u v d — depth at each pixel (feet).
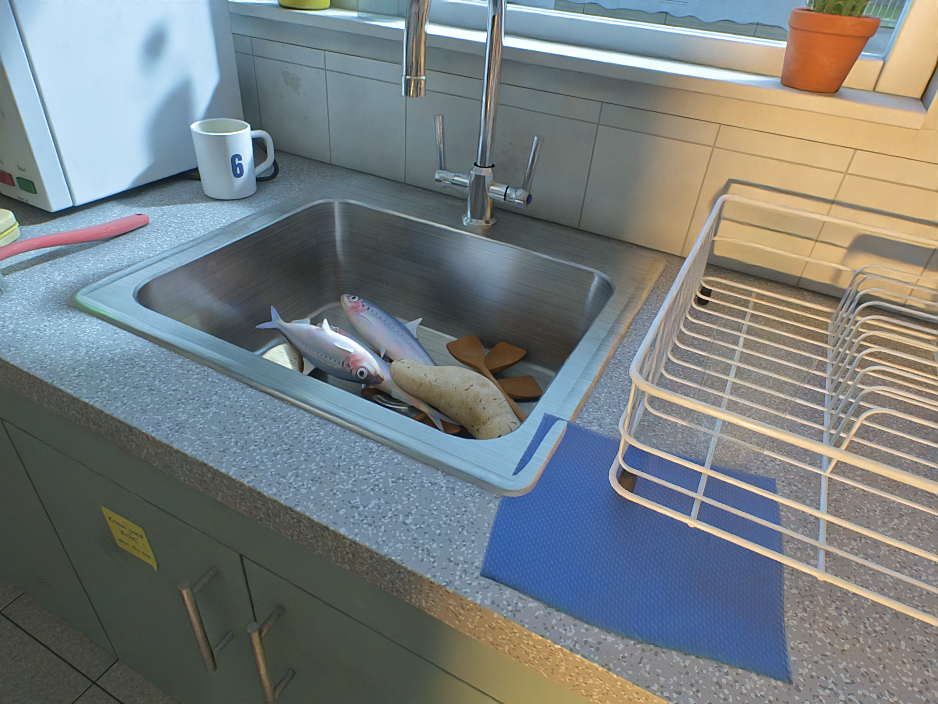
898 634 1.294
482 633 1.326
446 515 1.466
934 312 2.405
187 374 1.829
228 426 1.660
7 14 2.192
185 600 2.086
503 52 2.634
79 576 3.079
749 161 2.448
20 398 2.267
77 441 2.214
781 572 1.399
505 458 1.626
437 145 2.807
